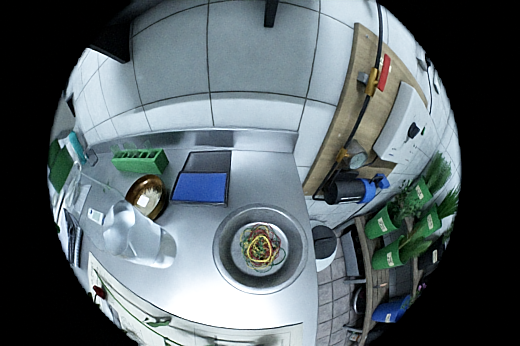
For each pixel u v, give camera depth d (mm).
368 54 103
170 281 111
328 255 449
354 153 244
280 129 278
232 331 69
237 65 181
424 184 275
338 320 337
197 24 106
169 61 153
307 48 146
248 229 182
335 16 72
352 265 630
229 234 165
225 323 80
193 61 165
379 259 409
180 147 303
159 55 136
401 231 513
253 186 242
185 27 105
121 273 81
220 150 296
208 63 173
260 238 168
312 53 152
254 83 208
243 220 181
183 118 258
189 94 216
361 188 323
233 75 195
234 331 69
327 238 491
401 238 317
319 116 251
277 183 250
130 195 183
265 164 284
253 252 154
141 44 96
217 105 241
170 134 271
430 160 264
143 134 262
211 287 119
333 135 264
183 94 214
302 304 102
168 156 288
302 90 212
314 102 228
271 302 109
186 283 116
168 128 274
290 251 156
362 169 350
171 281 112
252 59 172
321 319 400
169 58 148
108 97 154
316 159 338
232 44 149
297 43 142
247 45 151
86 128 183
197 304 96
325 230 539
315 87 204
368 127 232
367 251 544
